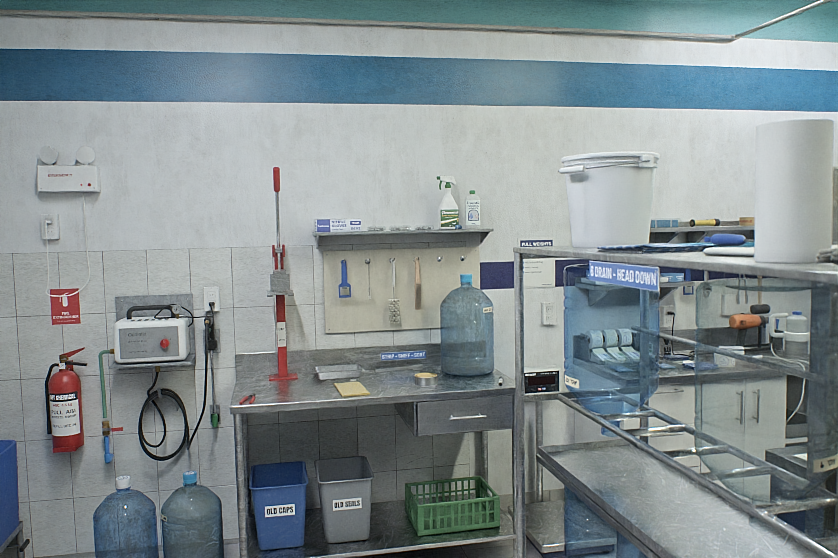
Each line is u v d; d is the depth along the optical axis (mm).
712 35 3899
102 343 3416
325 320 3612
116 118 3358
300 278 3585
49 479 3409
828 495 1346
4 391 3342
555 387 3779
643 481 1928
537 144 3786
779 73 4050
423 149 3665
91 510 3458
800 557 1467
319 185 3572
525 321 3842
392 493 3760
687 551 1511
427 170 3677
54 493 3418
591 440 3722
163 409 3495
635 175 1891
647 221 1944
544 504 3774
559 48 3774
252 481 3241
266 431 3604
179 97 3409
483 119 3717
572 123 3818
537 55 3752
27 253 3321
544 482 3931
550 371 3767
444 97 3668
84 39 3305
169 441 3511
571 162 1959
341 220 3447
